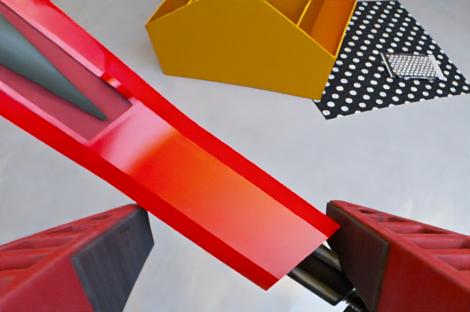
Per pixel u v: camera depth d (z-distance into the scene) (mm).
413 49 490
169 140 71
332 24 441
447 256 58
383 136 470
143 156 70
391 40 477
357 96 456
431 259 54
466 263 61
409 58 479
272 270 84
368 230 73
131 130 65
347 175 451
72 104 54
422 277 54
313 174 436
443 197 499
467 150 516
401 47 483
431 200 492
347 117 452
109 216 71
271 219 82
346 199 451
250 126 408
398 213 475
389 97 473
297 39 303
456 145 510
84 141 61
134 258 74
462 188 510
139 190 73
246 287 408
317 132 438
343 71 449
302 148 431
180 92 376
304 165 432
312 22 402
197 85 383
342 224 90
